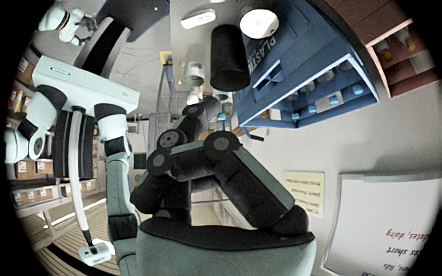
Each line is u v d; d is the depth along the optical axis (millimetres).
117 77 1322
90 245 209
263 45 262
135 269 96
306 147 547
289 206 53
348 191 305
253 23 170
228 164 69
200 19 216
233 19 252
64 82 135
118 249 130
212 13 207
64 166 247
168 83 1591
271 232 51
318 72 138
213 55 268
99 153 2310
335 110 333
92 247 203
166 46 1077
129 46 886
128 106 426
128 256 123
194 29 278
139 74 1438
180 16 220
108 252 251
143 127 3281
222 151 75
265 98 285
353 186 288
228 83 343
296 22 144
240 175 65
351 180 301
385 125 180
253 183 61
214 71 259
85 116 376
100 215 1728
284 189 60
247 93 377
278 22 160
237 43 260
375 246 113
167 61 1282
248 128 1126
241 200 62
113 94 340
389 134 166
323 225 389
